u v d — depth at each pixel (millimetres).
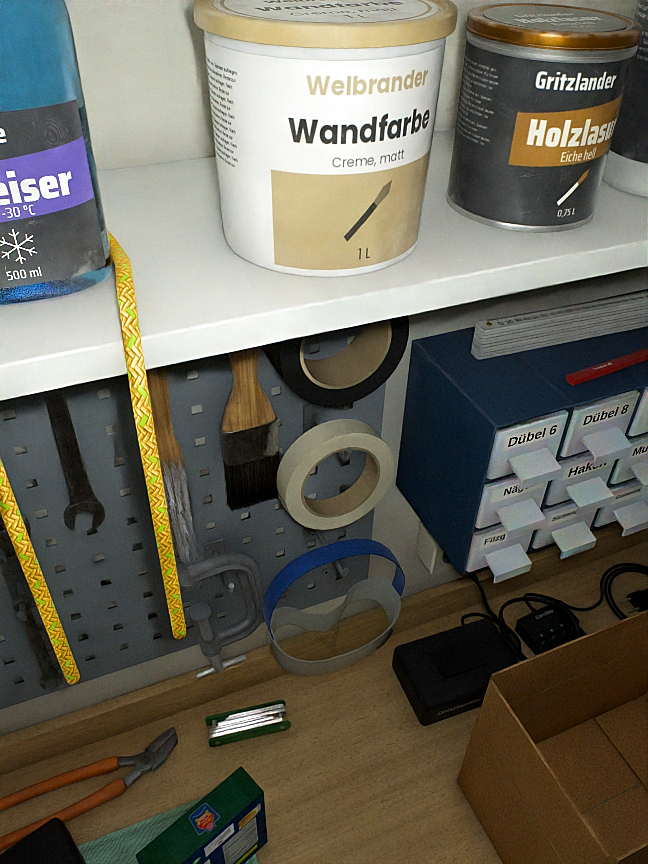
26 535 344
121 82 480
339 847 810
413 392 750
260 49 312
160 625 808
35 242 333
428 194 473
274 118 329
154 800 845
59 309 348
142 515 698
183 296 360
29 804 837
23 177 314
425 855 805
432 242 416
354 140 333
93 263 355
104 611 758
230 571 800
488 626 985
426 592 1018
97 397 598
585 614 1066
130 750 891
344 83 315
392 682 974
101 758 882
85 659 821
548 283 414
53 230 334
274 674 967
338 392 608
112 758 867
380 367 611
